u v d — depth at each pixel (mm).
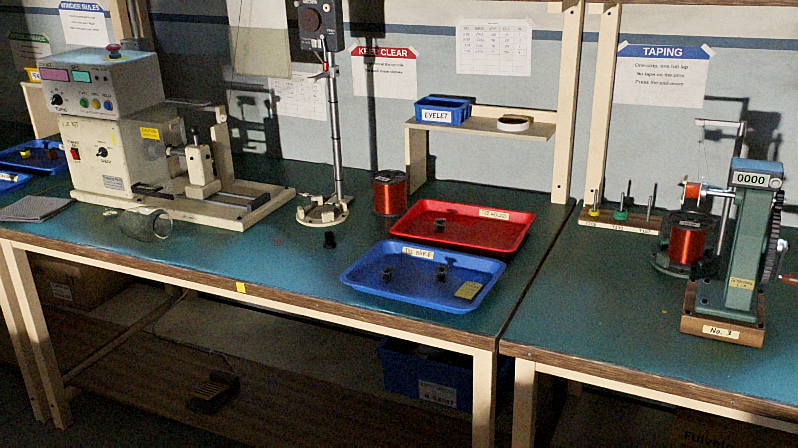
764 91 1650
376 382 2227
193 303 2708
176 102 1980
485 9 1851
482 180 2053
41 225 1890
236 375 2212
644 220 1765
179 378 2281
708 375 1219
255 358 2366
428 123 1899
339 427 2043
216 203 1909
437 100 1952
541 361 1311
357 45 2050
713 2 1382
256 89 2270
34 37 2604
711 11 1631
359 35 2037
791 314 1385
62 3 2478
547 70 1845
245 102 2310
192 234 1807
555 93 1860
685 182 1276
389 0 1955
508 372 2024
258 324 2557
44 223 1901
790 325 1350
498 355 2199
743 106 1681
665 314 1397
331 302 1480
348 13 2024
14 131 2703
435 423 2045
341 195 1952
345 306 1467
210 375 2226
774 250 1211
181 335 2509
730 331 1294
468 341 1363
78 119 1921
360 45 2048
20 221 1918
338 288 1531
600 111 1769
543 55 1834
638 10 1695
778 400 1158
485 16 1858
